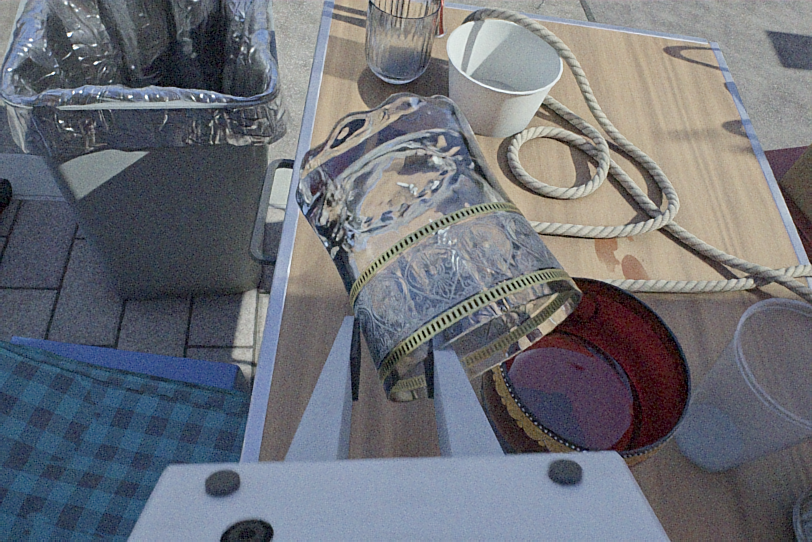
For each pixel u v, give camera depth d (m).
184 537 0.100
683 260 0.613
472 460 0.118
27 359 0.662
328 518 0.104
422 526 0.102
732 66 1.853
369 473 0.115
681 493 0.478
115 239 0.977
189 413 0.675
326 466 0.117
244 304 1.159
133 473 0.625
